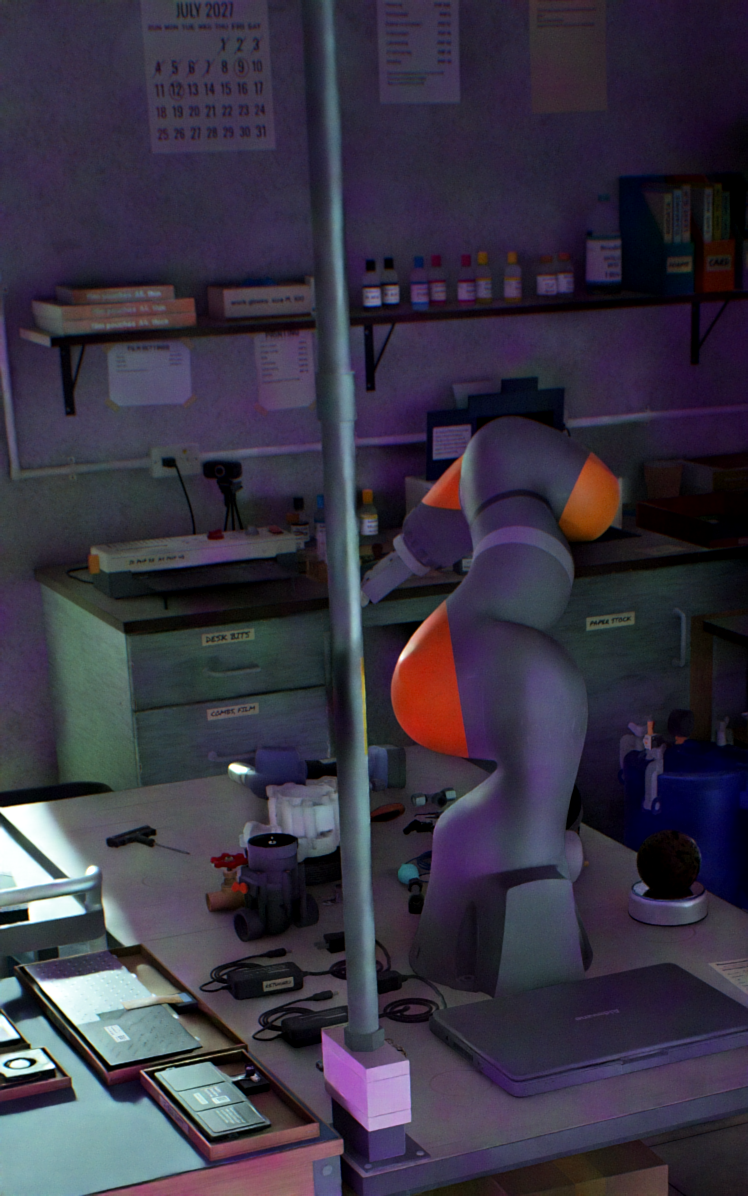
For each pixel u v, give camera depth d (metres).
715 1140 4.173
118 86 5.029
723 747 5.077
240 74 5.133
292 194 5.287
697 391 5.951
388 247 5.436
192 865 3.350
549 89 5.486
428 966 2.897
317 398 2.148
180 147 5.125
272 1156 2.330
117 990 2.705
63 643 5.232
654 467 5.815
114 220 5.122
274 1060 2.675
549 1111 2.528
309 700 5.016
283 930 3.054
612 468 5.912
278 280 5.341
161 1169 2.298
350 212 5.365
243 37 5.109
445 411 5.367
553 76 5.480
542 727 2.765
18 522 5.252
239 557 5.049
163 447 5.320
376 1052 2.394
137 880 3.291
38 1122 2.408
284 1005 2.822
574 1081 2.581
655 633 5.367
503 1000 2.753
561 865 2.882
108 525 5.351
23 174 5.000
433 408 5.628
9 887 3.083
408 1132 2.484
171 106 5.087
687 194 5.504
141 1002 2.665
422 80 5.337
